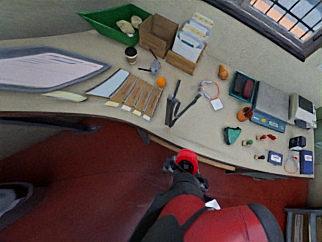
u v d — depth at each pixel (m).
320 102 1.563
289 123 1.314
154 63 0.791
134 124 0.614
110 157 0.979
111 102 0.575
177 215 0.186
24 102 0.514
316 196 1.881
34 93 0.528
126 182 0.968
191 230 0.167
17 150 0.885
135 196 0.964
